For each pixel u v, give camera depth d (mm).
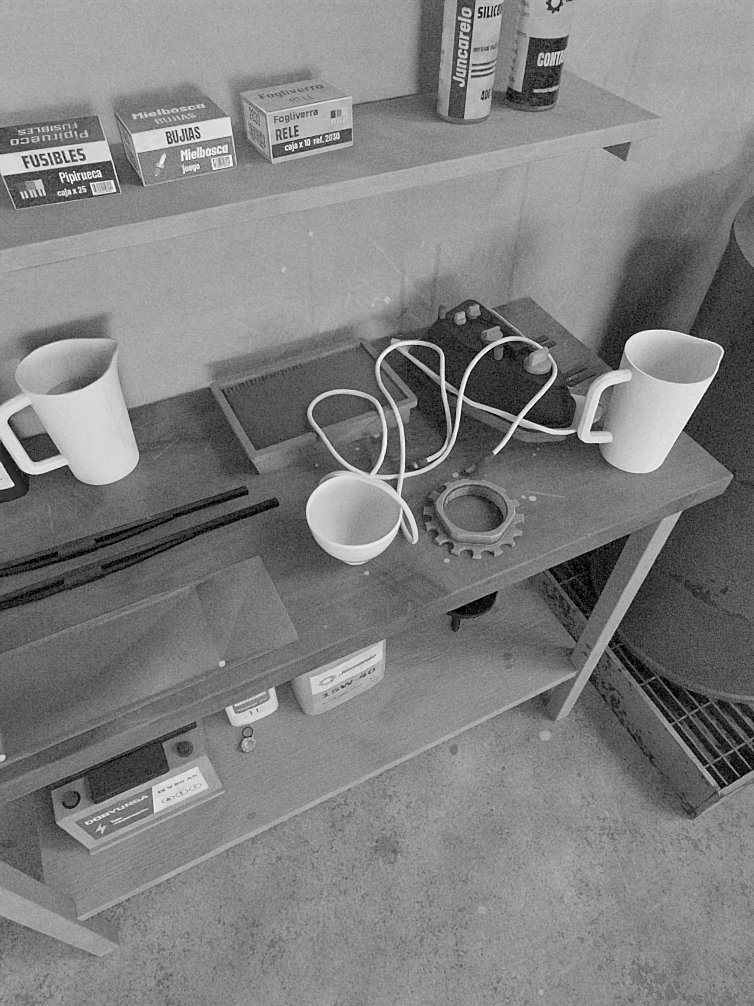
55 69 673
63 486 886
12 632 741
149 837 1166
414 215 980
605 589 1186
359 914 1302
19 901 910
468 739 1533
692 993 1224
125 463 885
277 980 1231
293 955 1257
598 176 1084
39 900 961
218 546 822
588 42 912
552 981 1234
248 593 776
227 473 904
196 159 675
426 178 721
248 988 1223
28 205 634
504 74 890
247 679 707
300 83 729
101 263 827
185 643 732
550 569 1686
